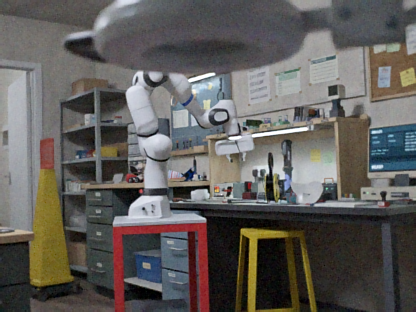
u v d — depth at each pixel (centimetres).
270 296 320.3
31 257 438.3
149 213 244.4
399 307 198.7
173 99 437.0
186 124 421.6
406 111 268.1
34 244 436.7
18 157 562.5
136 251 413.2
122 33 40.6
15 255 172.8
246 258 311.1
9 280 171.2
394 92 272.8
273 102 345.2
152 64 50.1
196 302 269.4
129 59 47.3
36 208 441.4
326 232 309.1
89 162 509.2
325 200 254.5
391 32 40.2
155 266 382.8
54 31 538.4
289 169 314.9
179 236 308.9
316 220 228.9
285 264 335.5
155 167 245.9
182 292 306.0
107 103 538.0
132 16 39.4
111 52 44.7
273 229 263.6
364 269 287.8
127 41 41.5
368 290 285.6
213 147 355.6
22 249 174.2
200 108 274.9
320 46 313.7
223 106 268.3
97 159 460.2
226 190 308.8
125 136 506.8
